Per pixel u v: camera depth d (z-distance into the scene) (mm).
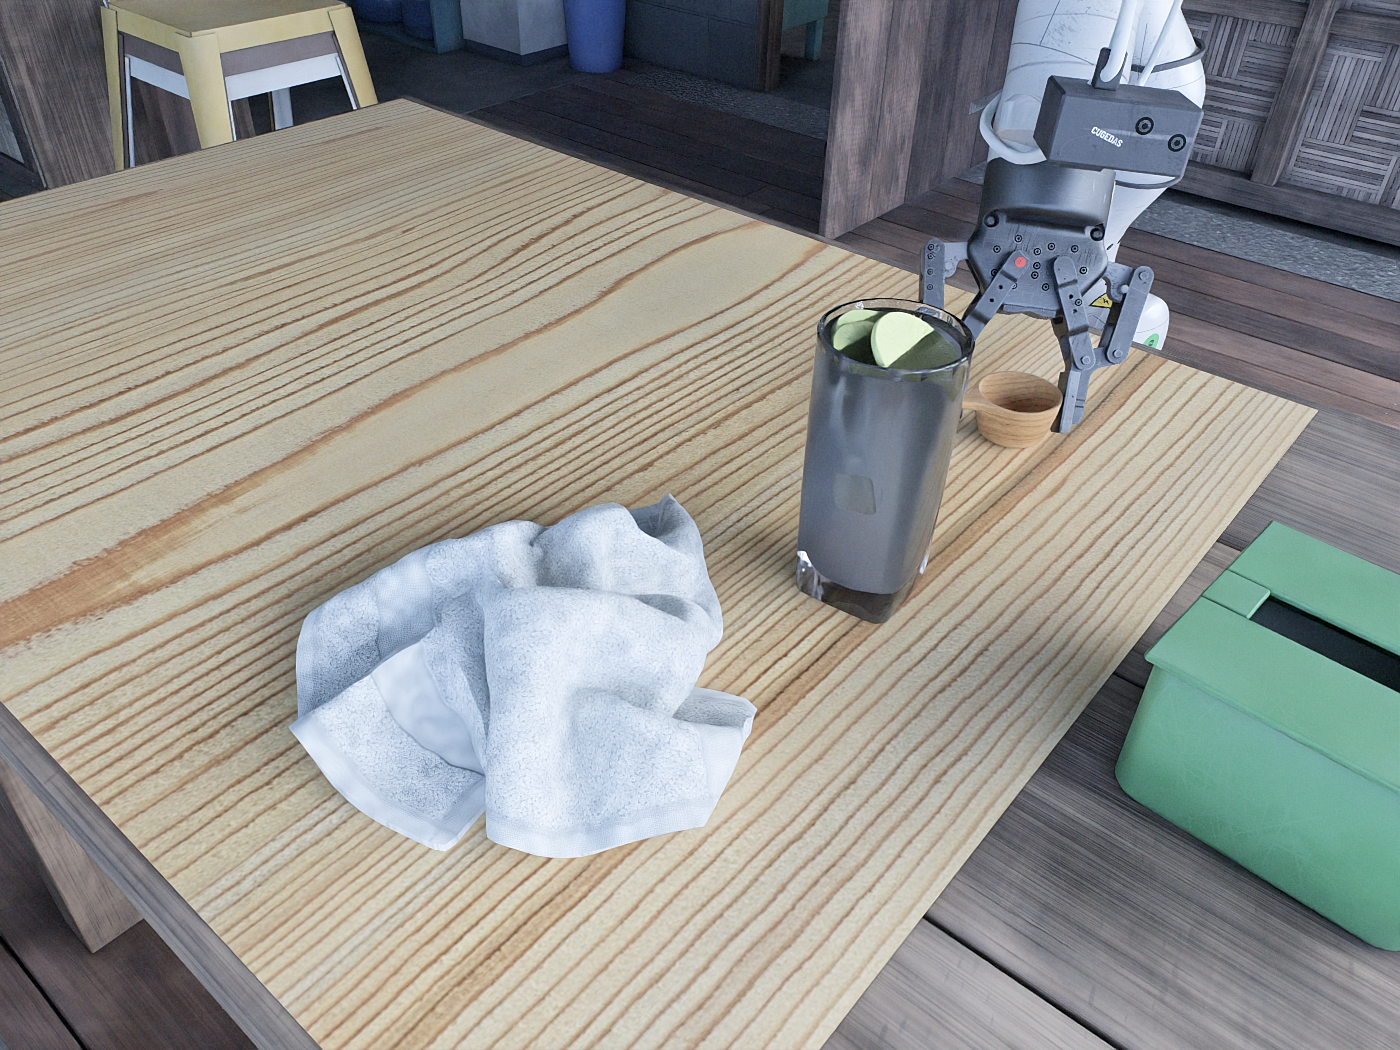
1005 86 662
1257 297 2579
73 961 1198
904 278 878
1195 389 749
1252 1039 390
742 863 441
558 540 524
